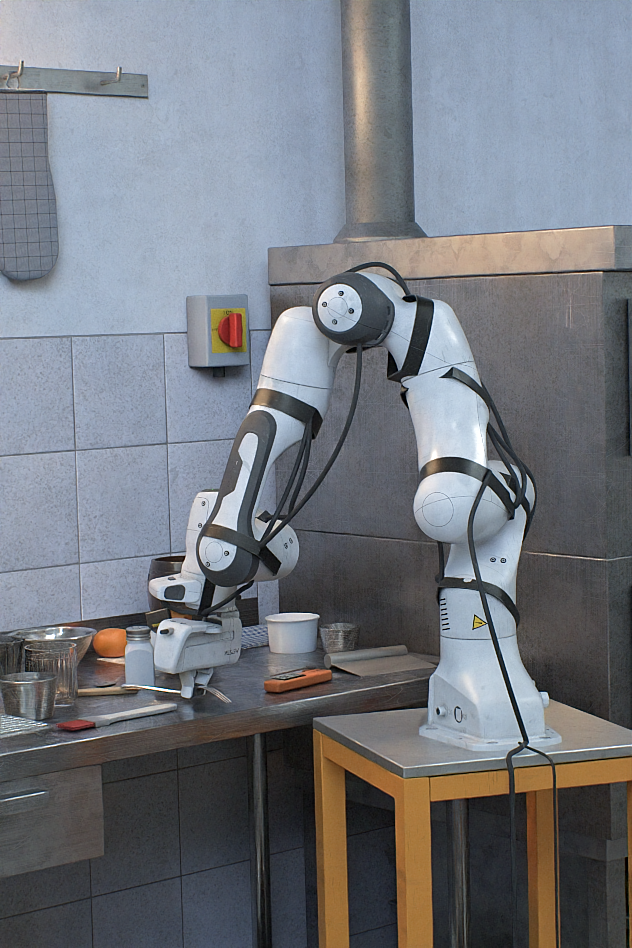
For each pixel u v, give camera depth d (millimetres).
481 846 3724
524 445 3438
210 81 3881
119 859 3815
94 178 3725
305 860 3977
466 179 4313
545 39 4445
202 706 3192
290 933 4085
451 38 4269
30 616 3672
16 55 3612
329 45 4062
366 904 4210
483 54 4329
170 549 3863
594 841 3394
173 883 3897
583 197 4540
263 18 3955
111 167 3748
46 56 3651
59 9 3664
